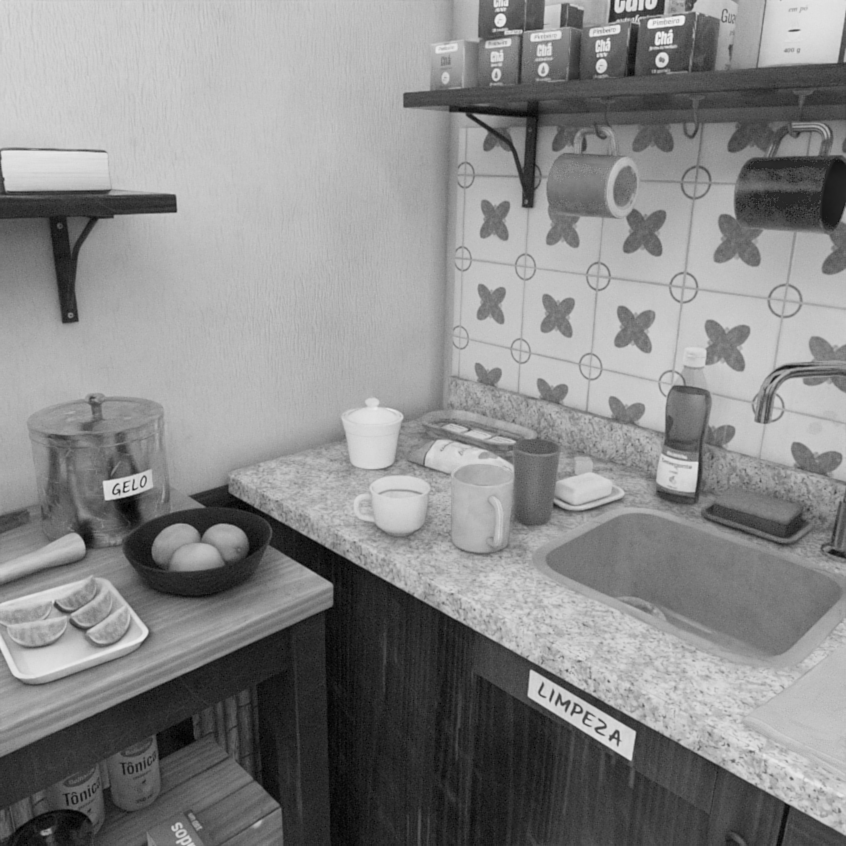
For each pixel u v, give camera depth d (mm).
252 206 1193
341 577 1115
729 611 1053
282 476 1225
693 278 1152
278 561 923
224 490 1265
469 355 1509
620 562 1130
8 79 926
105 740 745
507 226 1379
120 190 976
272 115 1181
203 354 1194
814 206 790
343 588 1117
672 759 738
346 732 1193
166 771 1140
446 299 1535
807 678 757
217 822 1054
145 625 791
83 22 968
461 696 945
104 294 1067
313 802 963
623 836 813
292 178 1231
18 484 1046
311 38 1196
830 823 627
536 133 1293
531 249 1352
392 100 1332
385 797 1152
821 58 803
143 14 1016
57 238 1001
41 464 924
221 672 824
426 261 1477
